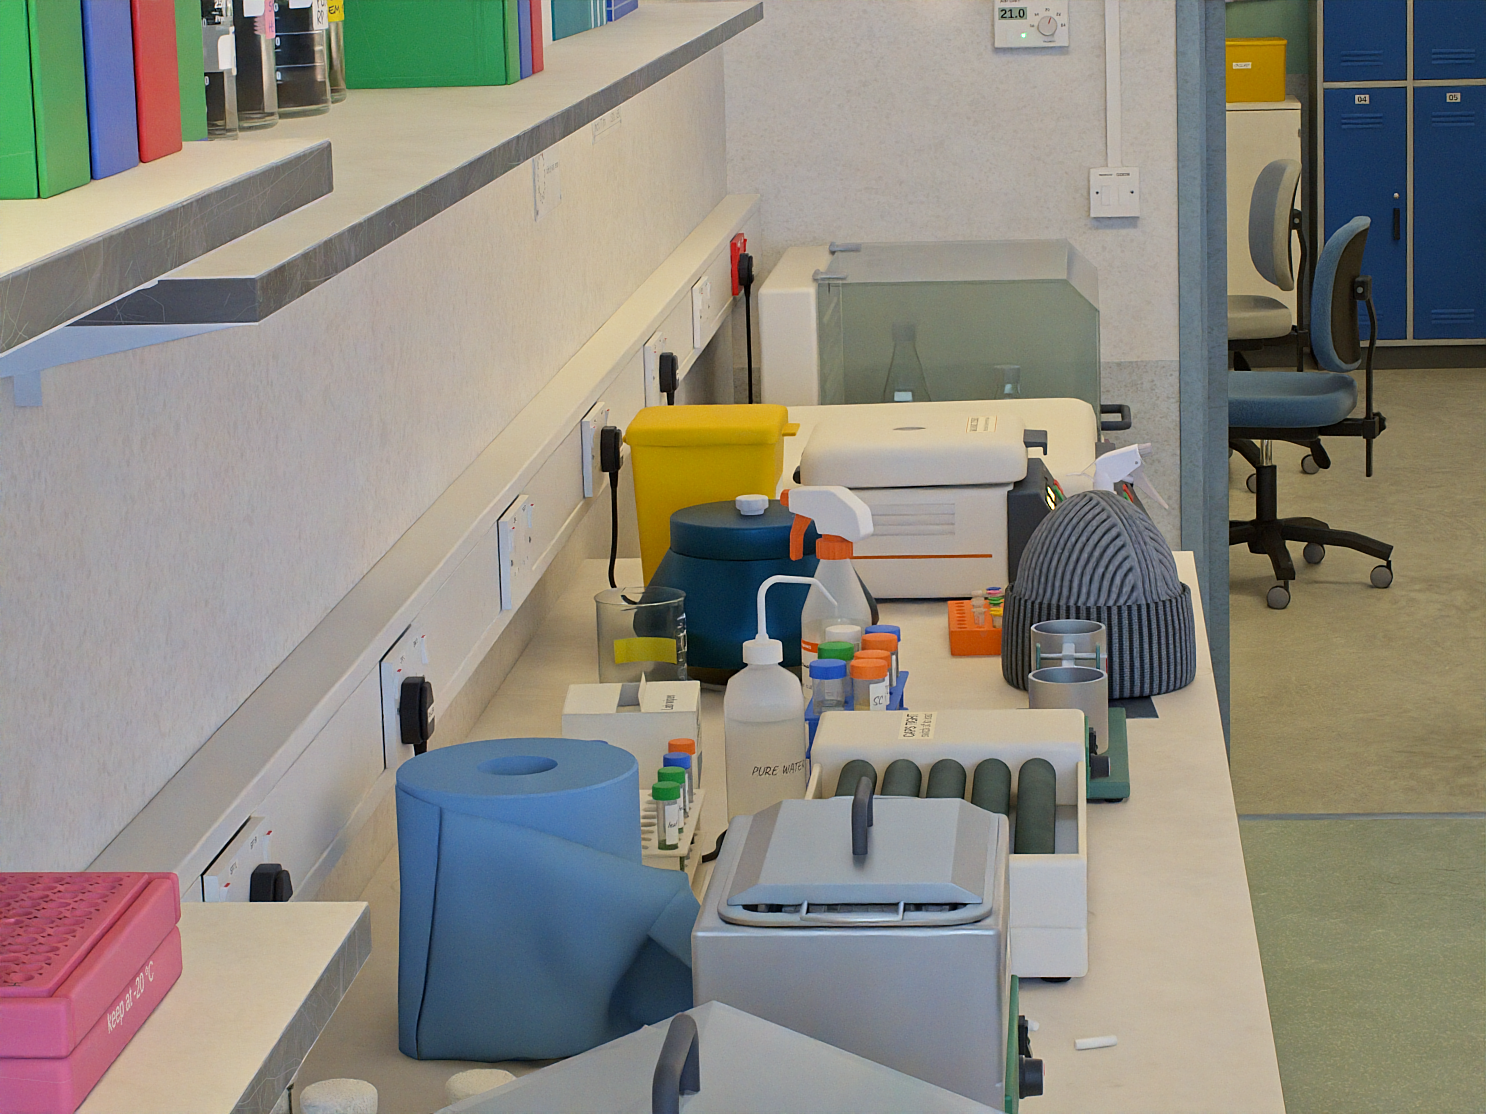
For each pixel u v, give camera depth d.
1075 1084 2.634
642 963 2.710
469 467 3.746
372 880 3.213
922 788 3.193
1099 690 3.390
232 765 2.545
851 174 6.568
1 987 1.020
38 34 0.986
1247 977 2.867
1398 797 6.893
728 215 6.202
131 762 2.414
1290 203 10.063
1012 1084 2.345
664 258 5.572
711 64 6.331
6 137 0.992
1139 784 3.458
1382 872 6.402
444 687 3.263
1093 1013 2.791
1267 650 8.159
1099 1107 2.584
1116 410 6.147
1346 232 8.535
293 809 2.629
